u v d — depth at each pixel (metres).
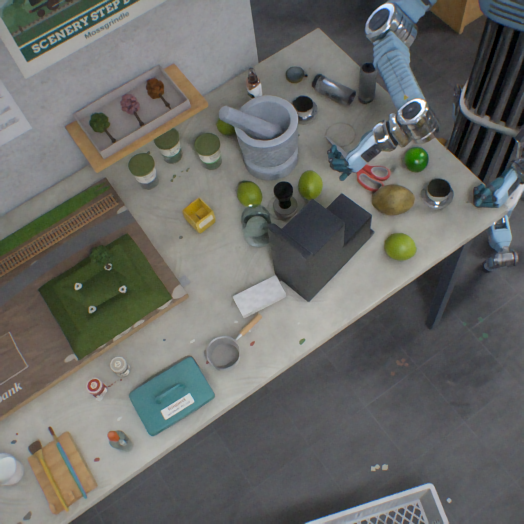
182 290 1.476
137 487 2.099
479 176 2.016
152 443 1.354
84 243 1.556
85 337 1.420
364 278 1.471
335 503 2.019
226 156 1.657
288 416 2.152
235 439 2.136
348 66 1.749
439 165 1.584
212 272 1.516
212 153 1.574
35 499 1.327
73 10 1.337
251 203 1.540
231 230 1.560
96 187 1.625
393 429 2.100
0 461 1.337
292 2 2.985
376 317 2.274
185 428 1.361
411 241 1.443
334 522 1.881
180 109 1.516
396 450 2.071
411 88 1.320
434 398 2.131
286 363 1.401
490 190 1.448
